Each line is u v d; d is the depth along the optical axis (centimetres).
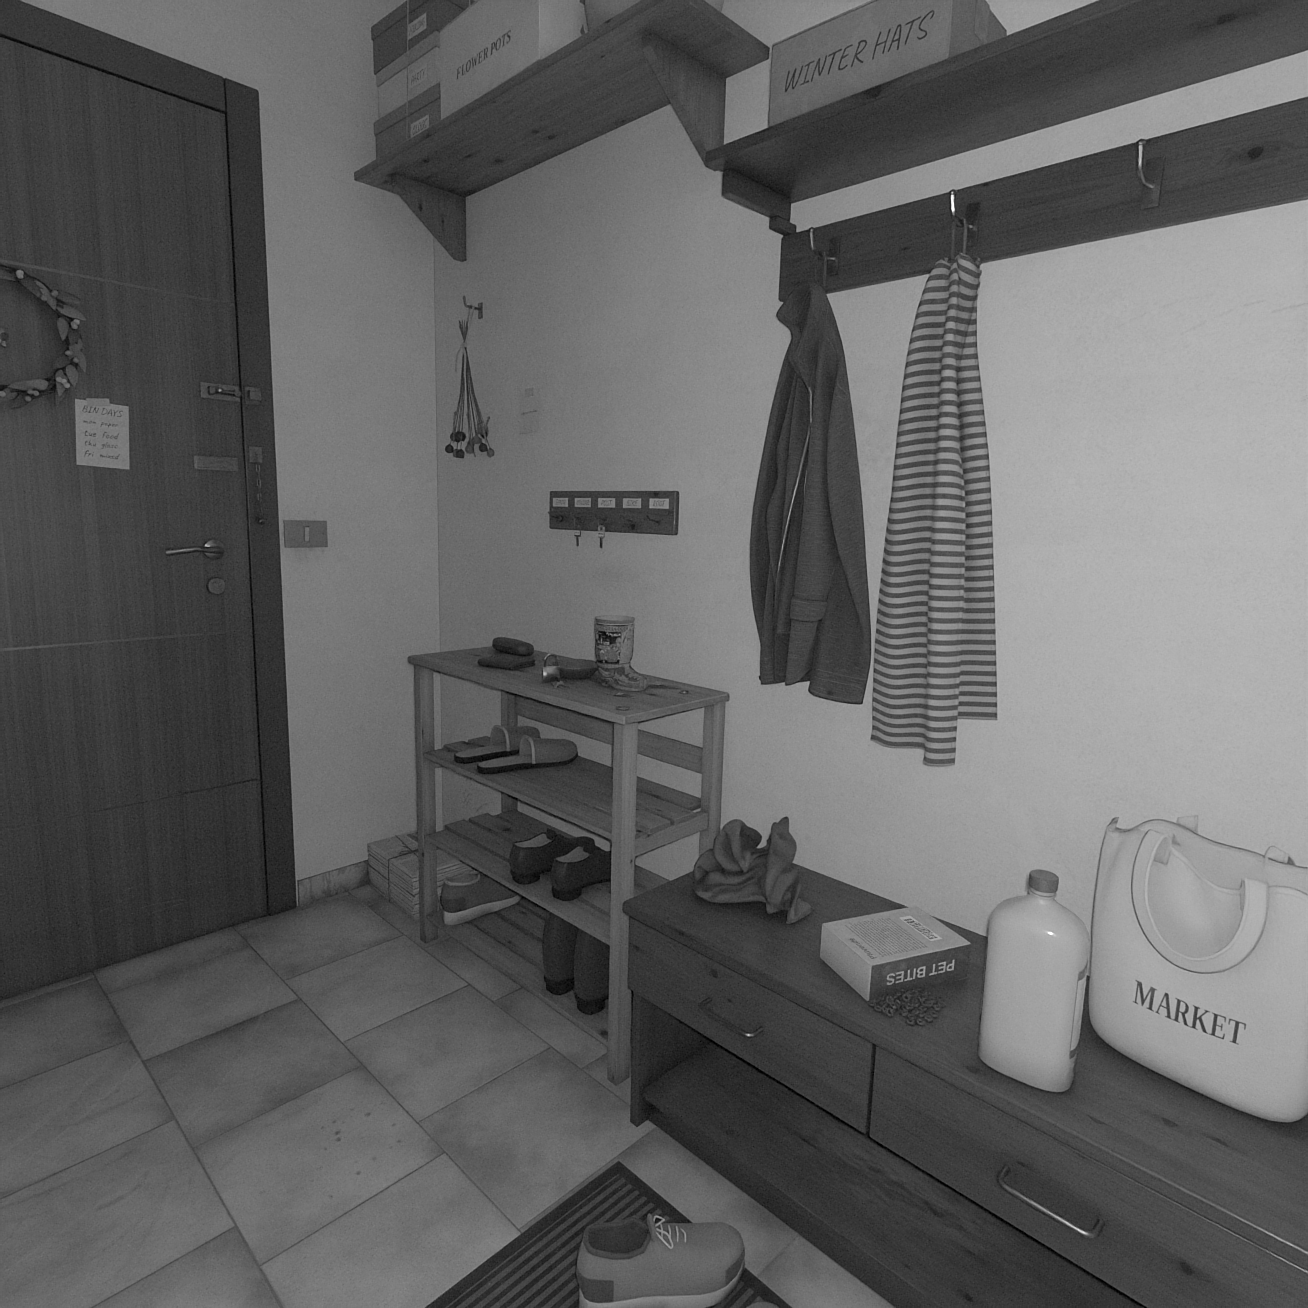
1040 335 126.6
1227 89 107.5
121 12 182.6
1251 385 108.7
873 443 148.3
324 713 237.9
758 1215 137.7
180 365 198.5
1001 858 138.9
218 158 198.6
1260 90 105.1
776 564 154.4
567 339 204.7
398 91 205.9
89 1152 147.0
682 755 186.4
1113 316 119.3
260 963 209.0
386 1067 171.5
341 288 225.4
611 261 191.1
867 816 156.6
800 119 124.6
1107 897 109.2
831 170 139.8
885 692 142.9
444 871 237.2
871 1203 131.1
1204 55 102.9
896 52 115.3
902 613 138.7
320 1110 158.8
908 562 137.0
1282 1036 95.3
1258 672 111.1
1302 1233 82.4
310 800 238.3
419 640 257.1
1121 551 121.5
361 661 244.0
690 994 139.6
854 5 142.8
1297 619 107.6
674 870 195.8
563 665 193.0
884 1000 120.5
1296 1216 84.4
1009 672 134.9
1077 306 122.5
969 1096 104.9
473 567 244.5
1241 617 111.9
